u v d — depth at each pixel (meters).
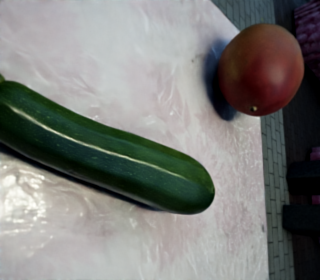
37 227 0.161
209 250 0.284
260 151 0.424
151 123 0.248
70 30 0.200
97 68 0.212
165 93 0.271
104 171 0.159
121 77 0.230
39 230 0.161
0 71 0.159
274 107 0.304
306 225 2.313
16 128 0.129
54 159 0.144
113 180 0.165
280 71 0.280
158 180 0.178
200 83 0.324
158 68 0.268
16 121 0.128
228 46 0.315
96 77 0.210
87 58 0.207
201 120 0.313
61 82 0.187
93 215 0.189
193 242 0.266
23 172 0.160
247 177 0.377
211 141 0.322
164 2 0.294
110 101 0.216
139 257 0.214
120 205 0.208
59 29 0.193
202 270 0.270
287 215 2.466
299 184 2.655
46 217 0.165
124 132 0.174
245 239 0.344
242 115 0.397
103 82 0.214
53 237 0.166
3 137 0.130
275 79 0.280
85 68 0.204
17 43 0.169
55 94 0.182
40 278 0.157
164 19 0.289
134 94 0.238
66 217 0.175
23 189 0.158
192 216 0.272
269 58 0.279
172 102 0.277
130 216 0.213
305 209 2.378
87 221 0.185
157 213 0.236
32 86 0.172
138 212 0.220
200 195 0.199
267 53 0.280
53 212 0.169
